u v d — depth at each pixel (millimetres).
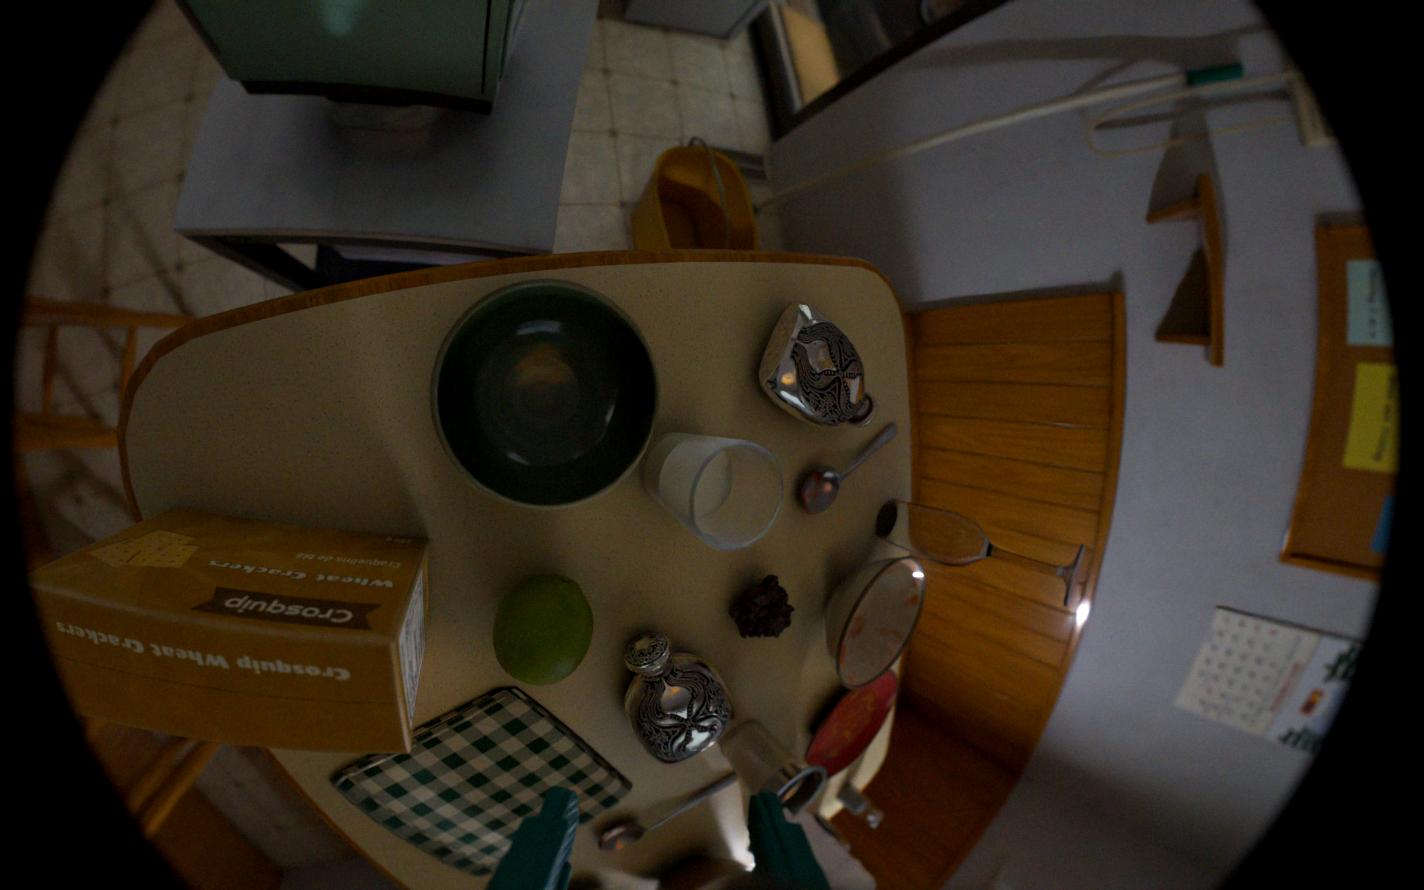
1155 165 374
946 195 758
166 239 390
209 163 176
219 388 129
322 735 89
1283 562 271
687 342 278
